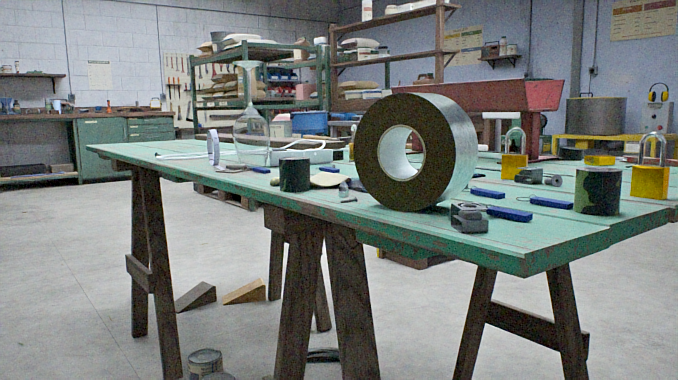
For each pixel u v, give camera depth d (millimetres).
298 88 5861
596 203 558
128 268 1846
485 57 6302
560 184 761
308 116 4030
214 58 4709
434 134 562
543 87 1136
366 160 627
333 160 1212
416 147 1368
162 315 1652
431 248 505
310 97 5711
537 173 788
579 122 4899
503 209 557
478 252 457
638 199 649
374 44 5109
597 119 4793
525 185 780
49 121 5981
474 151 586
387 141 620
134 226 1816
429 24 7251
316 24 8731
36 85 6382
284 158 774
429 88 1223
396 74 7924
